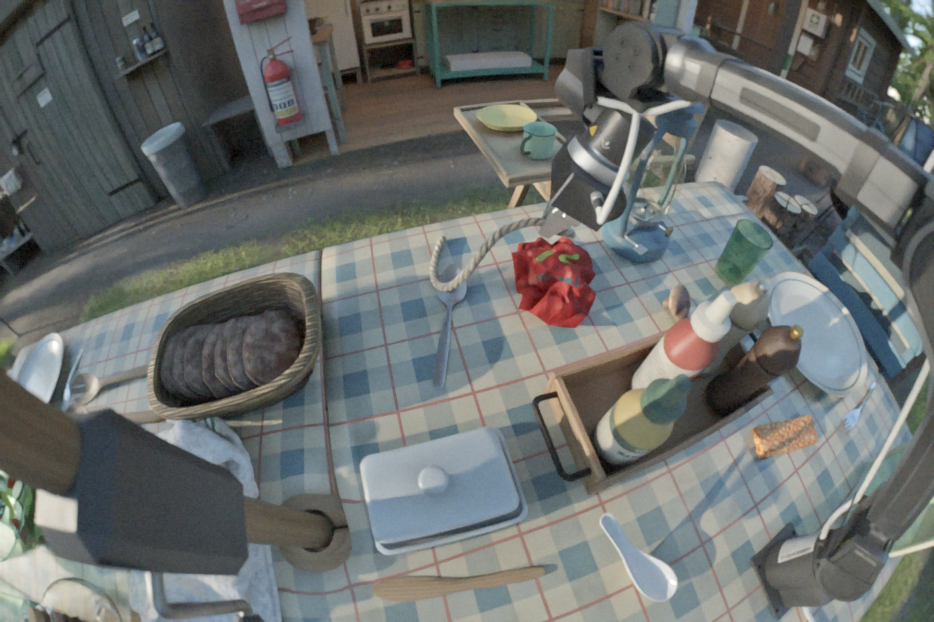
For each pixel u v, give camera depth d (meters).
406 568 0.283
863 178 0.112
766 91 0.151
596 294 0.497
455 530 0.304
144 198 2.004
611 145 0.301
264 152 2.431
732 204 0.648
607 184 0.326
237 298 0.446
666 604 0.239
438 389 0.411
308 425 0.379
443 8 2.842
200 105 1.911
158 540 0.091
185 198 1.956
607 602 0.251
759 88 0.155
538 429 0.377
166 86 1.573
